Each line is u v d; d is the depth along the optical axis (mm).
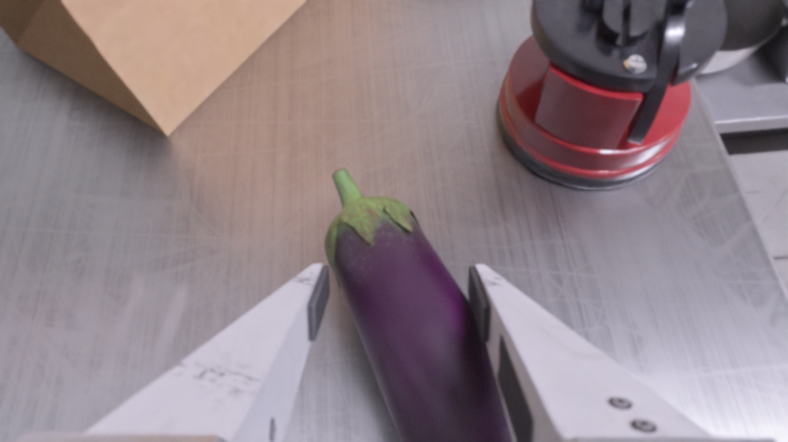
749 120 1025
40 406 188
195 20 228
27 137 242
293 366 127
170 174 230
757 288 197
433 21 265
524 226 212
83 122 245
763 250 204
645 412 89
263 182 227
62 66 254
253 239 214
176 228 218
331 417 183
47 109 249
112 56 205
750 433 175
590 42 177
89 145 239
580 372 102
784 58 1043
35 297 207
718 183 218
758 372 184
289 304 138
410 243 167
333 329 196
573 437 82
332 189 224
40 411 187
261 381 98
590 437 76
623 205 215
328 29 266
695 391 182
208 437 75
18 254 216
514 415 113
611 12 176
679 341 190
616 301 197
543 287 201
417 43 259
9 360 196
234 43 249
